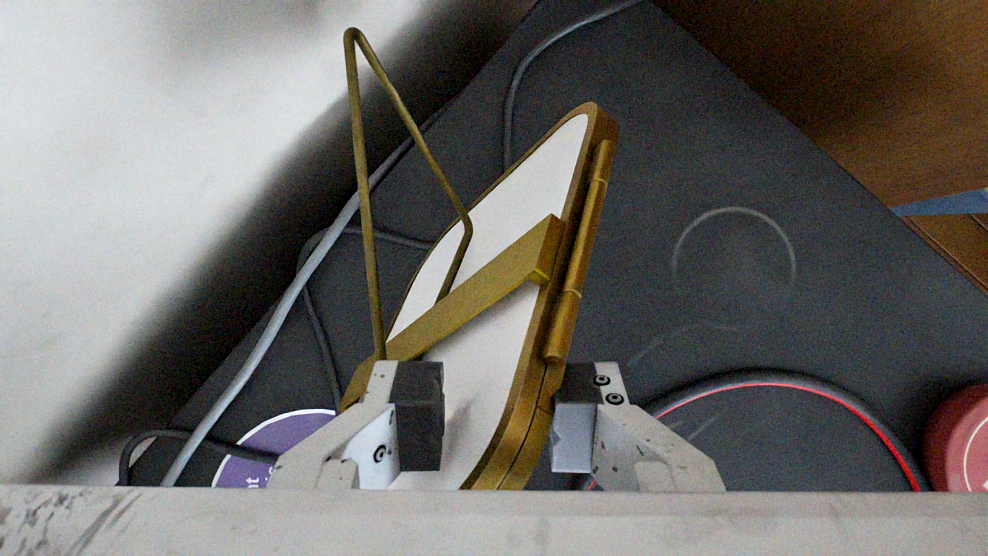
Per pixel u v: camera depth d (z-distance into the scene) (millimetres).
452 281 204
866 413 313
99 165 223
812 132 520
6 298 235
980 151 392
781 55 465
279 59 268
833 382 322
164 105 229
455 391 151
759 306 323
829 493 91
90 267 265
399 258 330
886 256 321
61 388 324
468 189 329
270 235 406
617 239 326
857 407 313
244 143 295
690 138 324
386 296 330
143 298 326
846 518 85
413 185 330
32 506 87
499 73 328
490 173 328
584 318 326
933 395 320
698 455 108
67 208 226
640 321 325
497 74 328
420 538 82
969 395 303
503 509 87
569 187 164
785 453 322
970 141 392
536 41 327
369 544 82
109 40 187
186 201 290
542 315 133
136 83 209
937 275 320
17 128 182
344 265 331
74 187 221
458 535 83
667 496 90
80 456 416
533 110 327
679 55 324
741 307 323
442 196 329
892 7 351
